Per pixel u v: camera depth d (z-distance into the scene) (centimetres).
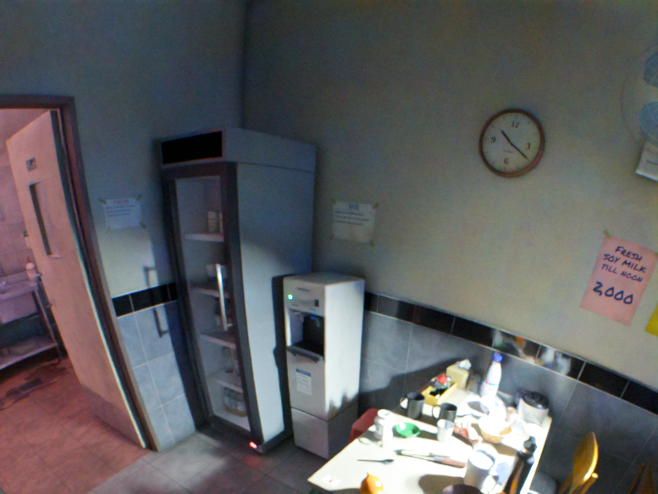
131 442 204.2
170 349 180.6
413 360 201.6
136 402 176.2
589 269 136.9
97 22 53.5
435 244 156.0
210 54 99.7
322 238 173.9
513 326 167.6
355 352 201.7
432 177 135.5
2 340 230.6
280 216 143.7
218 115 126.2
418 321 185.1
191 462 203.2
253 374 181.6
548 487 180.8
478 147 120.5
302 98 124.5
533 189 124.6
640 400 161.9
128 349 154.4
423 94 111.4
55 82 57.5
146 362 168.8
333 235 170.5
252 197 124.0
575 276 141.2
